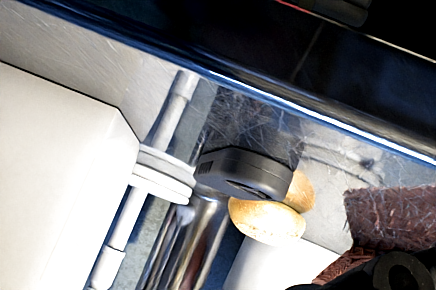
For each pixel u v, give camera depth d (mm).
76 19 211
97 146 348
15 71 354
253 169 311
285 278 790
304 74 207
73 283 429
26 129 348
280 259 799
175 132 358
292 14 211
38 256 335
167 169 607
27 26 244
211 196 720
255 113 235
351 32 211
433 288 129
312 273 796
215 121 280
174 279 744
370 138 209
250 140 291
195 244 754
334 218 458
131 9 209
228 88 215
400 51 210
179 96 259
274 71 207
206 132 317
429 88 208
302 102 207
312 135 233
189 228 756
